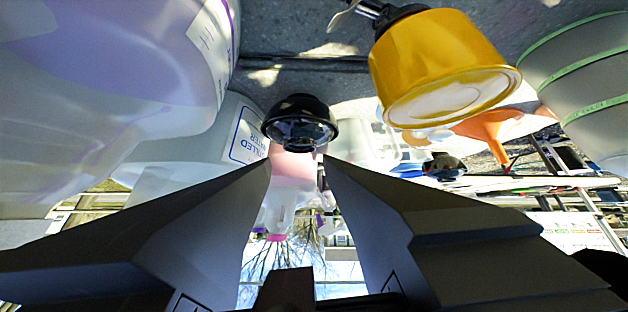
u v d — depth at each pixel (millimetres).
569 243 1446
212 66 112
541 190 1231
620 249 1454
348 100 289
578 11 161
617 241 1474
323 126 234
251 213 79
